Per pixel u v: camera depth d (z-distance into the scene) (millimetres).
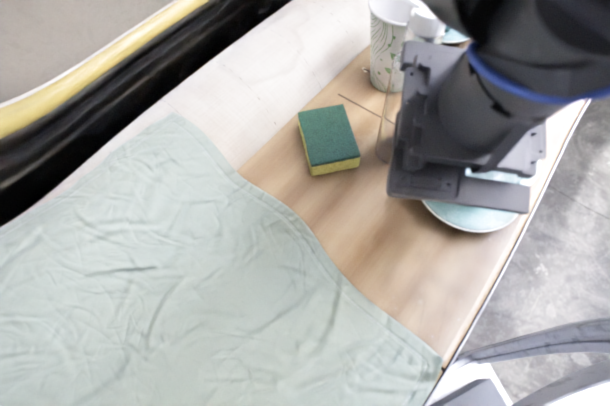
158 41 421
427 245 356
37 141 389
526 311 1202
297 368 305
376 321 322
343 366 305
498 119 172
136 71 454
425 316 324
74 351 313
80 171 375
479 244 355
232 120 405
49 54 517
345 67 481
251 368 306
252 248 359
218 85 416
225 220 375
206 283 344
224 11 520
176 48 494
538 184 386
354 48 490
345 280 340
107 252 339
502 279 1261
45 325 312
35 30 495
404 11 413
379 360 307
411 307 328
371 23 387
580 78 120
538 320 1185
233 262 353
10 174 404
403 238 361
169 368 307
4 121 313
